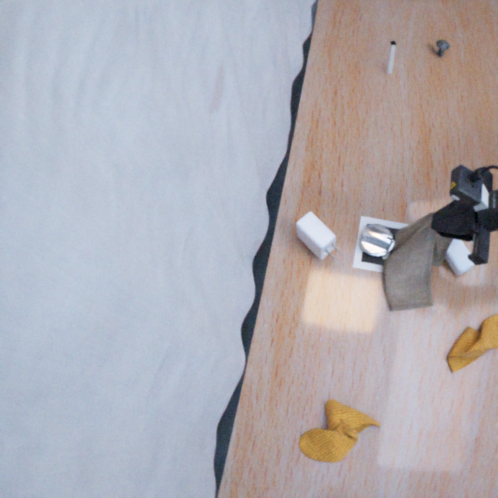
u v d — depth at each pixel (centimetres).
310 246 77.8
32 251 19.7
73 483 25.7
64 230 21.7
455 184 54.5
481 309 71.3
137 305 31.6
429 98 88.2
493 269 73.5
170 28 32.5
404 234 77.7
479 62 90.2
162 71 31.2
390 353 71.4
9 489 18.9
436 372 68.9
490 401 65.3
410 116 87.2
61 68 20.4
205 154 45.7
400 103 88.7
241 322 76.0
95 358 27.9
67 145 21.8
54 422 24.3
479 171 53.0
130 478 35.3
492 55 90.6
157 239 35.8
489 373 67.1
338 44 96.8
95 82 23.5
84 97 23.0
